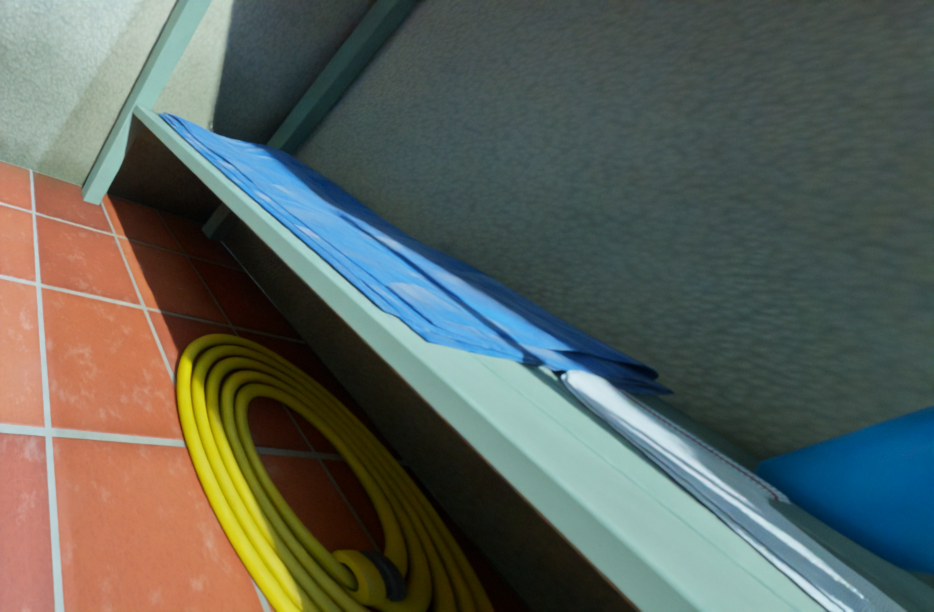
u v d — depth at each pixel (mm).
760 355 305
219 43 729
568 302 404
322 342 636
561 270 415
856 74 302
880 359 267
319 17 720
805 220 304
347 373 586
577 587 351
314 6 708
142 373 439
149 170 884
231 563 298
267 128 851
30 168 847
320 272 267
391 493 411
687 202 355
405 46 649
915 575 211
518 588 381
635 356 357
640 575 129
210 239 920
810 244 299
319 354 635
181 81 766
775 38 338
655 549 134
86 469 317
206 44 728
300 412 480
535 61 485
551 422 193
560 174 436
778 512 200
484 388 197
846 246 287
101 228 730
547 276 423
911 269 266
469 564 371
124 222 800
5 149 813
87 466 319
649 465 196
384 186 615
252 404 468
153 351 480
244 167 484
